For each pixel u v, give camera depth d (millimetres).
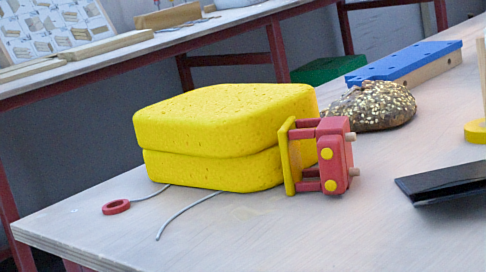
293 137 578
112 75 2027
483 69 612
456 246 443
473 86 815
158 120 667
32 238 658
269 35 2502
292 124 599
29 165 2593
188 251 528
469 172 547
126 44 2232
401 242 465
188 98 727
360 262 450
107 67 2014
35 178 2612
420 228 480
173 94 3038
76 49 2158
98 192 730
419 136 677
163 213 623
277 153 618
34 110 2594
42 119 2618
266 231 533
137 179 745
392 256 449
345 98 754
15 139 2549
